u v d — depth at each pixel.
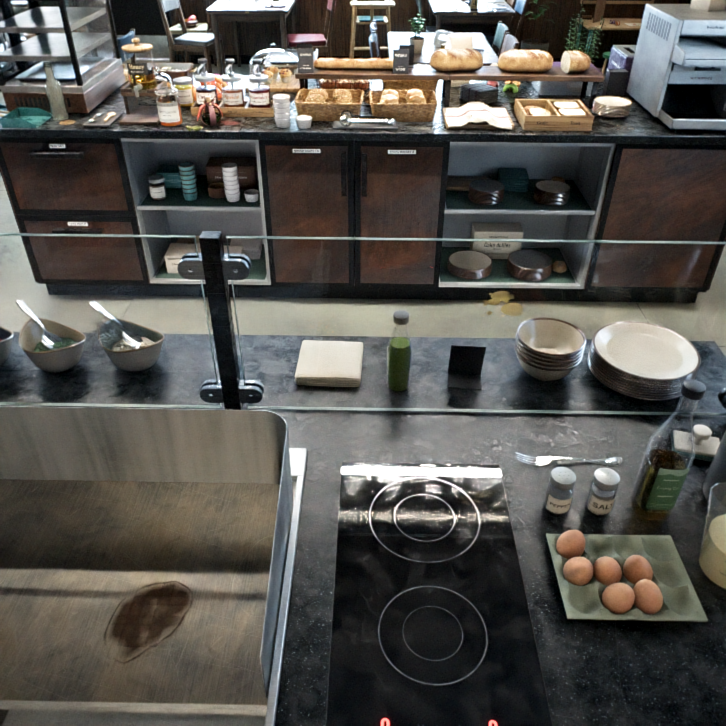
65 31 2.932
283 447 1.186
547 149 3.476
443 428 1.392
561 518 1.200
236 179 3.237
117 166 3.098
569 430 1.389
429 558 1.128
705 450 1.314
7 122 2.976
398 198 3.166
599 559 1.066
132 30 5.061
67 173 3.121
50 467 1.247
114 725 0.918
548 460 1.307
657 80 3.063
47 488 1.249
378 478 1.276
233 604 1.054
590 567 1.051
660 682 0.958
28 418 1.177
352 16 7.382
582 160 3.437
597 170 3.205
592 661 0.983
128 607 1.048
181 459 1.229
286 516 1.123
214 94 3.123
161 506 1.215
